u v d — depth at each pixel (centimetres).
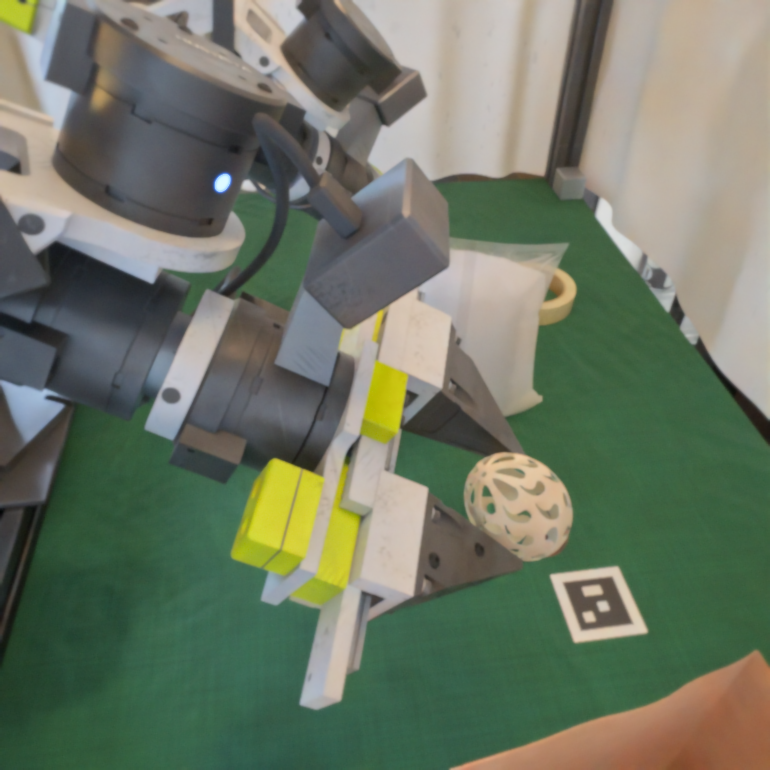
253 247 95.0
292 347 23.8
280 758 45.9
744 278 71.1
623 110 97.9
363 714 48.1
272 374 24.3
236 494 62.6
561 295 82.7
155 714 48.0
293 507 22.3
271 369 24.3
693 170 82.5
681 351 78.7
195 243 21.5
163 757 45.9
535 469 29.1
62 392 23.9
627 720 19.7
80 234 19.6
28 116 23.0
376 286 20.9
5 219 17.7
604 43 95.3
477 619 53.6
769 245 66.9
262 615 53.7
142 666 50.6
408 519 24.6
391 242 19.9
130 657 51.1
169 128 19.2
